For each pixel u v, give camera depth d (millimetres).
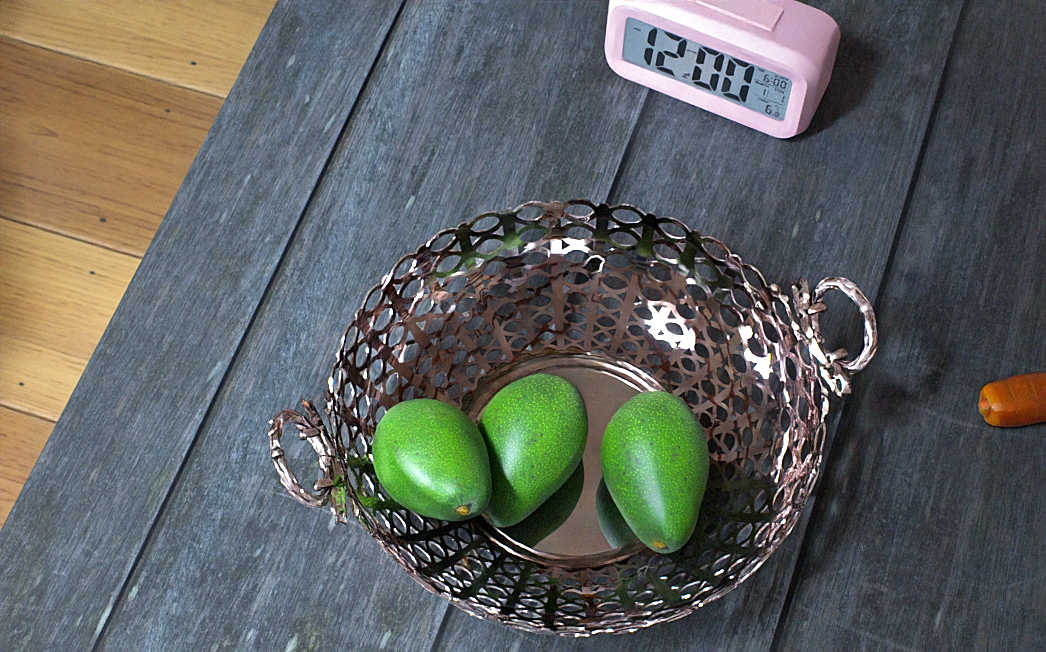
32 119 2236
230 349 1210
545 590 1123
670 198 1269
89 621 1122
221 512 1157
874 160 1286
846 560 1148
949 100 1311
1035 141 1296
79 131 2229
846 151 1290
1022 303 1235
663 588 1118
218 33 2300
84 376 1200
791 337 1154
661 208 1266
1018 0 1353
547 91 1310
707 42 1251
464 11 1342
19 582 1133
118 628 1121
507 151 1286
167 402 1192
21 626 1120
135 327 1217
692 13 1247
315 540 1149
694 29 1246
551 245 1203
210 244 1247
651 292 1235
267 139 1287
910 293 1237
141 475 1168
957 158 1288
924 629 1128
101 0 2321
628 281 1207
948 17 1345
